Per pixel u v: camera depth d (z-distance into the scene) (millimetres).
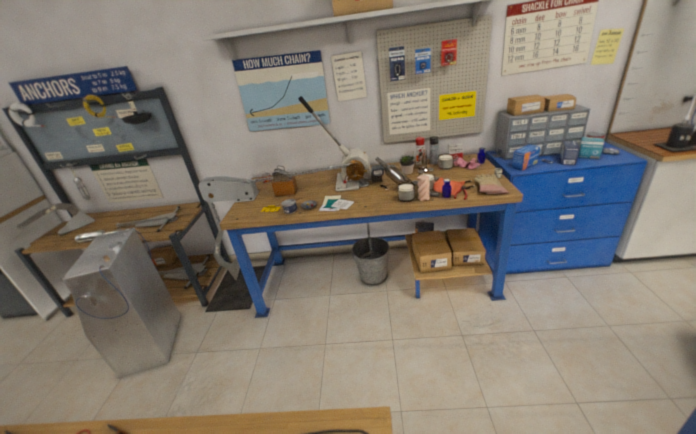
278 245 2902
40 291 2635
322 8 2045
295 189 2242
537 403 1655
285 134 2454
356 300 2439
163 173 2636
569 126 2162
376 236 2902
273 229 2034
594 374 1746
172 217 2451
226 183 2210
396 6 2032
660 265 2372
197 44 2161
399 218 1975
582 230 2266
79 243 2349
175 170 2621
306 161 2559
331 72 2231
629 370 1742
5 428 989
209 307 2557
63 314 2711
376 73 2228
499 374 1811
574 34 2083
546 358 1858
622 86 2209
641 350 1831
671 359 1766
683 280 2226
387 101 2295
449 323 2153
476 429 1586
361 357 2011
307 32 2113
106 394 2004
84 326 1867
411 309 2298
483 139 2443
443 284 2474
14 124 2404
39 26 2127
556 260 2401
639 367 1750
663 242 2283
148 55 2201
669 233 2245
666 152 1990
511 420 1601
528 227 2263
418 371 1885
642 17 2005
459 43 2105
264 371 2009
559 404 1638
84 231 2517
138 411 1881
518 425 1578
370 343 2092
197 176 2643
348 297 2477
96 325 1884
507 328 2064
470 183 2058
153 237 2291
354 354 2036
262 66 2210
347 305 2406
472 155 2459
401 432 1615
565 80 2226
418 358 1957
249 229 2038
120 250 1904
